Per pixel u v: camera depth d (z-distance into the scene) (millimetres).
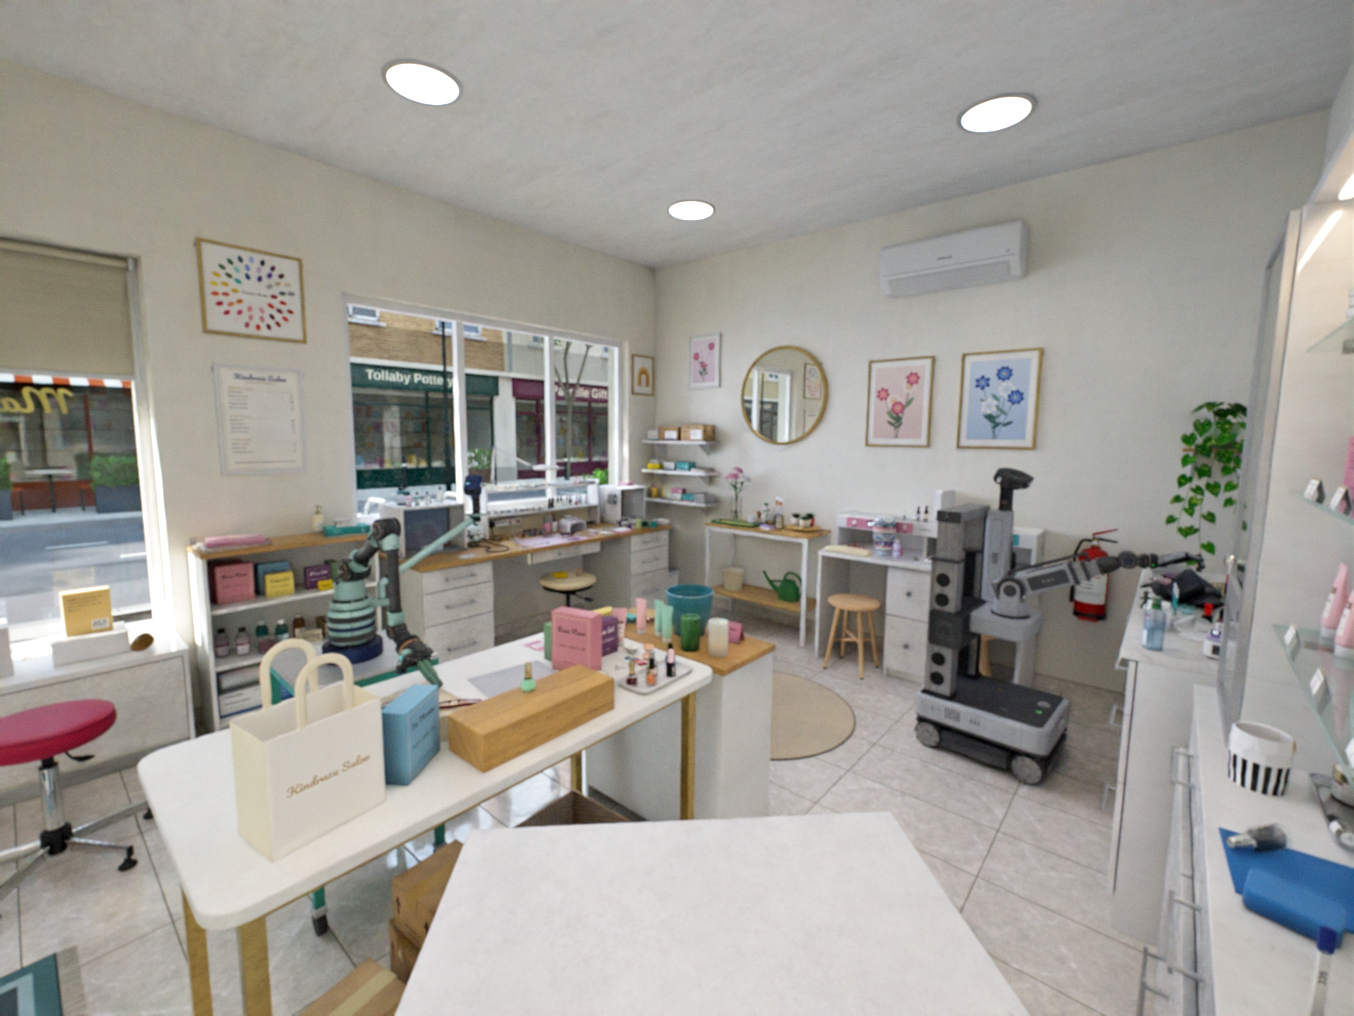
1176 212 2945
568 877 738
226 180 2895
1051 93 2499
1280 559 1117
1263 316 1362
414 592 3273
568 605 3986
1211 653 1621
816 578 4429
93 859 2025
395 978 1444
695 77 2410
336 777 1085
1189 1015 825
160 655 2584
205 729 2912
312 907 1717
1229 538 2910
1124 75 2370
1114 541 3128
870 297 3994
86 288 2642
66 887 1900
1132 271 3076
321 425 3301
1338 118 2408
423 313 3760
